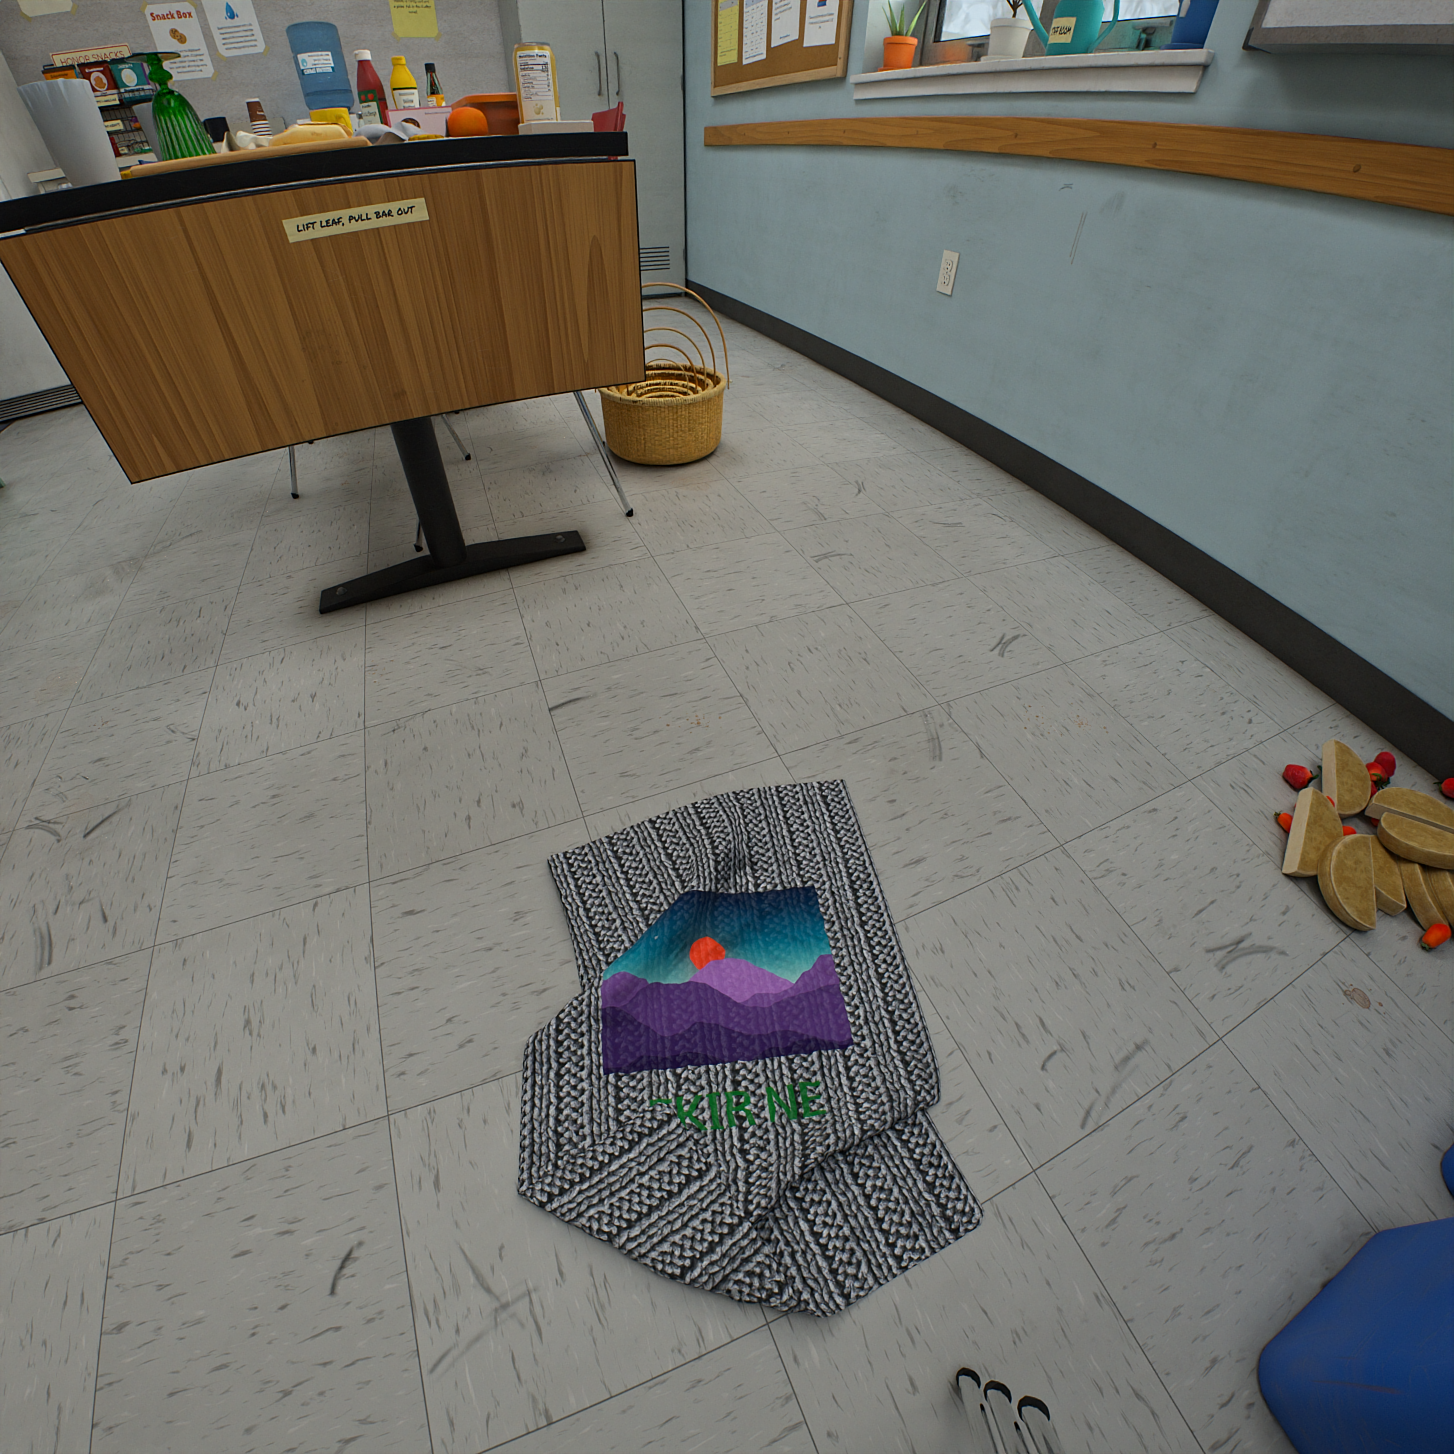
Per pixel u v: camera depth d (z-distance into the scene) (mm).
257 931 724
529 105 792
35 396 2312
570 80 2428
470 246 699
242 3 2121
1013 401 1578
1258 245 928
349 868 793
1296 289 900
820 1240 522
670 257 3153
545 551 1301
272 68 2318
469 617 1174
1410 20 633
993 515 1489
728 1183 556
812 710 1005
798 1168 539
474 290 737
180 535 1451
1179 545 1265
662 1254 501
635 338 860
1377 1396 324
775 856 816
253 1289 474
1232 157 900
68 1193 509
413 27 2411
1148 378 1210
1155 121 999
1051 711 1009
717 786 898
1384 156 718
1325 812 779
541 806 871
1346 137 751
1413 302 761
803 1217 536
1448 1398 281
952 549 1364
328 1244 505
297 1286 480
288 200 593
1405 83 671
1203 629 1186
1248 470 1080
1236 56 841
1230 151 899
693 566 1293
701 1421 430
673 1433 424
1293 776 883
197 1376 426
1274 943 714
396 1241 512
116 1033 624
